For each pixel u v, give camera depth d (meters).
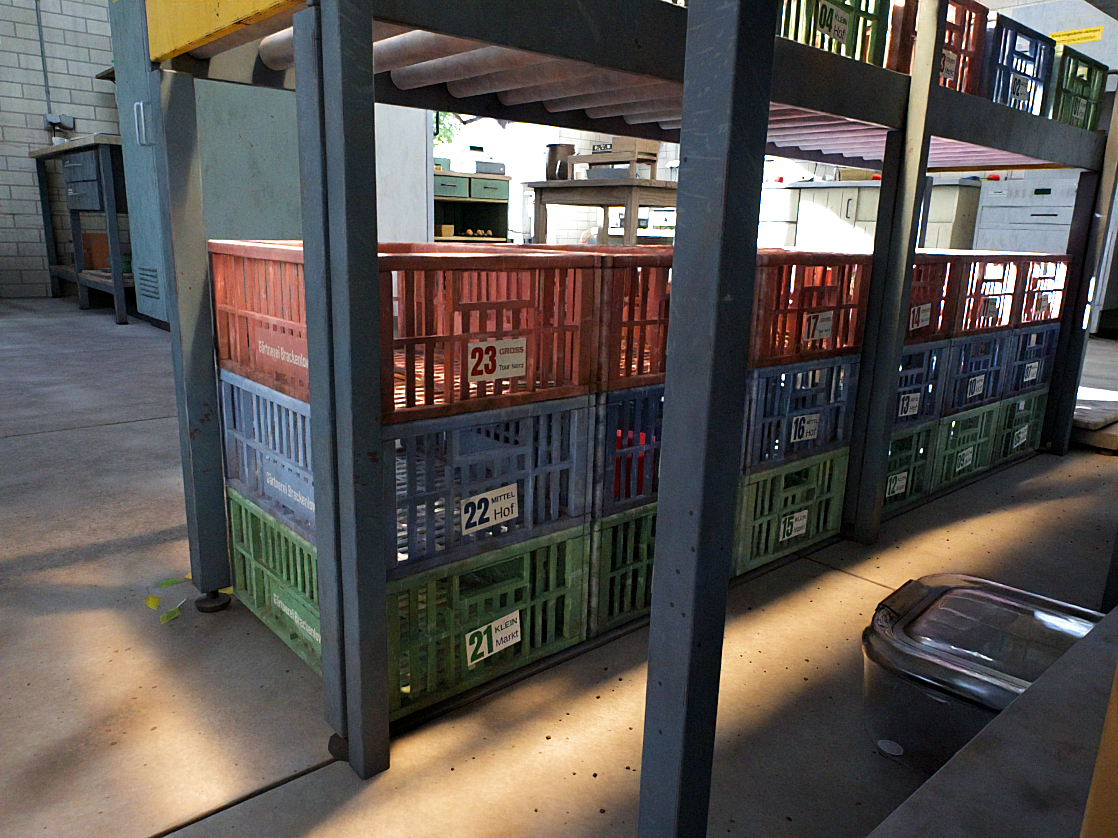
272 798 0.742
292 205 3.306
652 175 4.665
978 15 1.383
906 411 1.494
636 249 1.263
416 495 0.813
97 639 1.010
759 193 0.385
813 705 0.915
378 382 0.693
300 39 0.647
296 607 0.967
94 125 5.039
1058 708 0.545
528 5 0.754
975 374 1.679
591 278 0.904
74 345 3.239
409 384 0.784
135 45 3.330
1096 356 3.802
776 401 1.215
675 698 0.437
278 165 3.237
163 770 0.775
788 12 1.051
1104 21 4.269
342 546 0.730
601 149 7.587
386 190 3.883
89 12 4.906
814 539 1.362
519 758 0.808
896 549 1.380
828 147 1.741
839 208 5.577
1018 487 1.747
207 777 0.768
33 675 0.928
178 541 1.322
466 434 1.145
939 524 1.507
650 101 1.257
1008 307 1.730
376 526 0.720
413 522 0.819
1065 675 0.587
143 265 3.676
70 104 4.935
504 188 6.353
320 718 0.864
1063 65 1.655
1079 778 0.474
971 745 0.502
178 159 0.948
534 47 0.768
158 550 1.284
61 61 4.862
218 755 0.799
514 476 0.889
